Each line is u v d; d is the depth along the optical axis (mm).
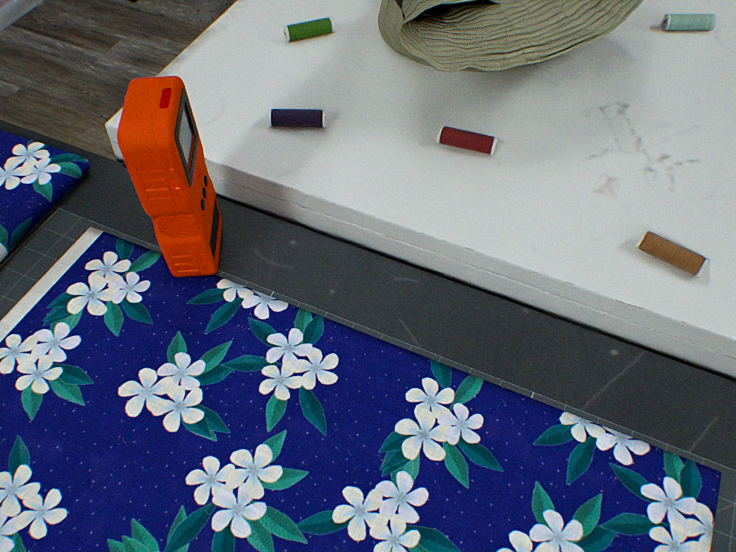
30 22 2476
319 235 636
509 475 496
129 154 486
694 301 557
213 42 769
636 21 806
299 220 660
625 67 750
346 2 823
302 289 598
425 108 703
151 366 547
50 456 500
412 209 616
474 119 693
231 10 809
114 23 2478
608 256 585
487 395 535
